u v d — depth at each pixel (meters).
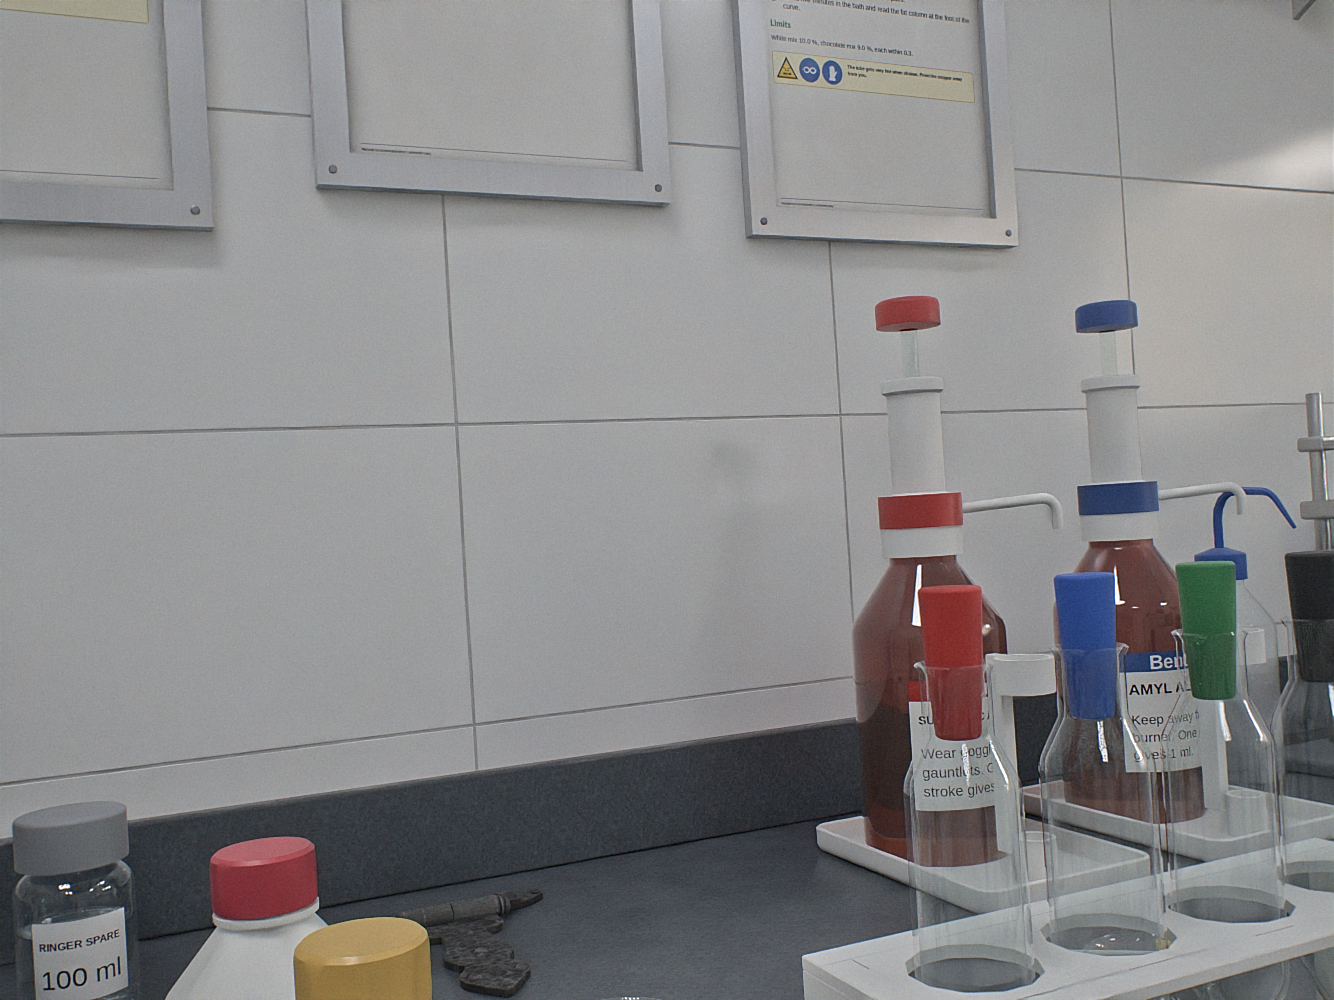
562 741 0.855
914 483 0.802
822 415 0.949
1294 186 1.168
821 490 0.946
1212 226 1.123
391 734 0.807
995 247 1.018
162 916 0.739
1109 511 0.865
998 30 1.016
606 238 0.881
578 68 0.872
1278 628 1.140
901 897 0.729
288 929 0.358
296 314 0.792
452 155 0.832
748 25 0.920
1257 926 0.278
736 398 0.919
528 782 0.833
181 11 0.759
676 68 0.908
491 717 0.835
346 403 0.803
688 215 0.908
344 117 0.797
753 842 0.871
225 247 0.776
